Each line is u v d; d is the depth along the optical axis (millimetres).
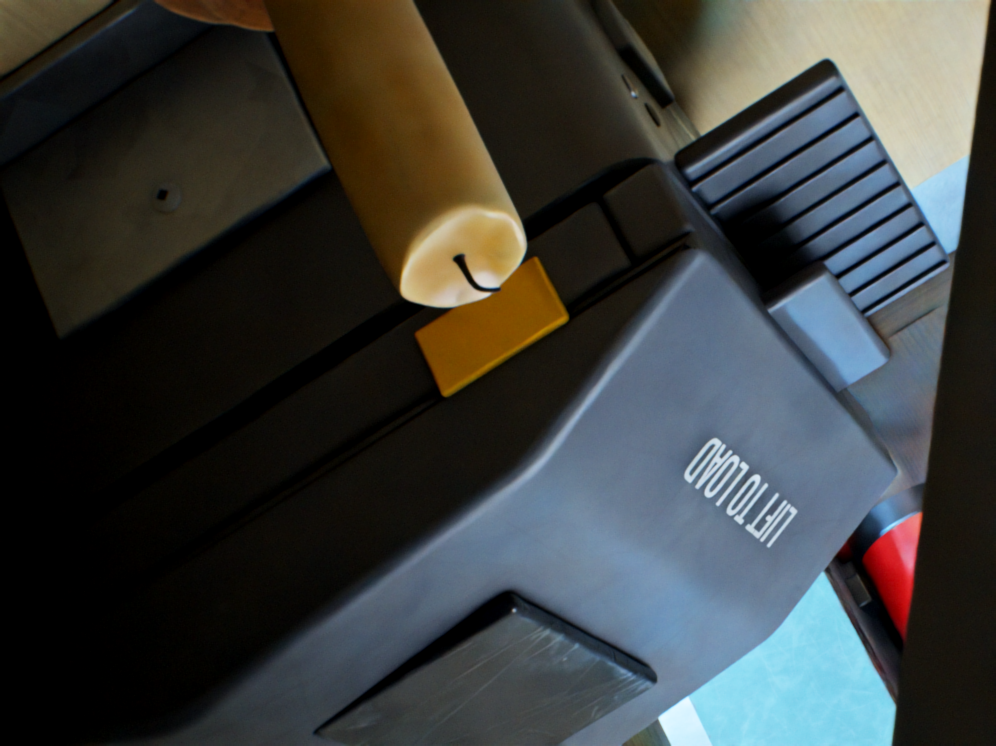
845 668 2347
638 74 484
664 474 457
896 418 2736
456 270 232
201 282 446
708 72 565
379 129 228
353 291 434
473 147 229
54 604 438
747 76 575
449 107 230
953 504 98
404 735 481
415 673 453
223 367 439
